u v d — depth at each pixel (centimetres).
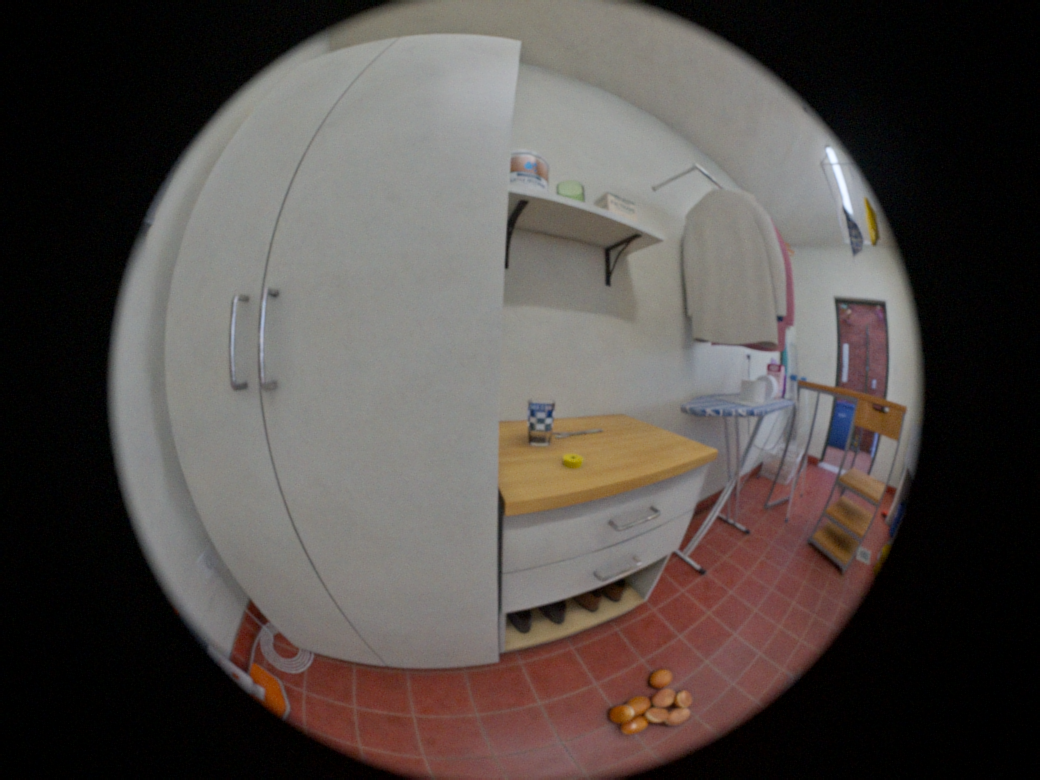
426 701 29.5
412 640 36.9
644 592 68.8
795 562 53.5
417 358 30.5
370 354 28.7
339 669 30.0
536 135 70.1
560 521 43.4
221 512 21.0
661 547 57.3
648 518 46.5
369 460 30.3
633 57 34.2
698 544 104.5
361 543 31.2
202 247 13.7
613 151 80.3
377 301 27.9
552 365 86.5
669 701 19.6
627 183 84.7
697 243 83.6
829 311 122.3
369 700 21.8
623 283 90.3
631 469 48.1
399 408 30.7
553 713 28.1
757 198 117.6
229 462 22.2
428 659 39.4
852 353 141.9
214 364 19.8
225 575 25.8
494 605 40.7
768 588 50.3
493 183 29.2
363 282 26.9
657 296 96.4
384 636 34.7
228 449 22.0
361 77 14.6
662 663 40.2
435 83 21.0
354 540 30.8
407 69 17.4
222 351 20.3
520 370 83.5
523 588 44.3
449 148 26.1
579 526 45.0
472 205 29.1
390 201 25.7
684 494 55.2
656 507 51.9
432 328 30.5
